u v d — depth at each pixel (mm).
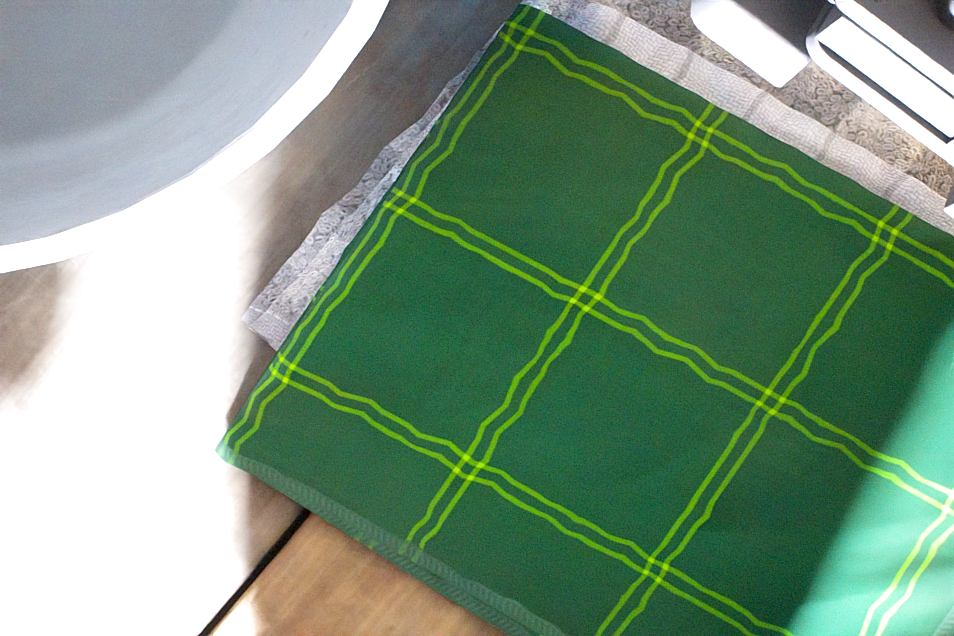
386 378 653
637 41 655
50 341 677
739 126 653
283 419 658
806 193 654
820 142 656
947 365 654
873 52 452
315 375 653
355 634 674
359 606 674
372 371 653
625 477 652
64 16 678
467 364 654
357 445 657
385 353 653
